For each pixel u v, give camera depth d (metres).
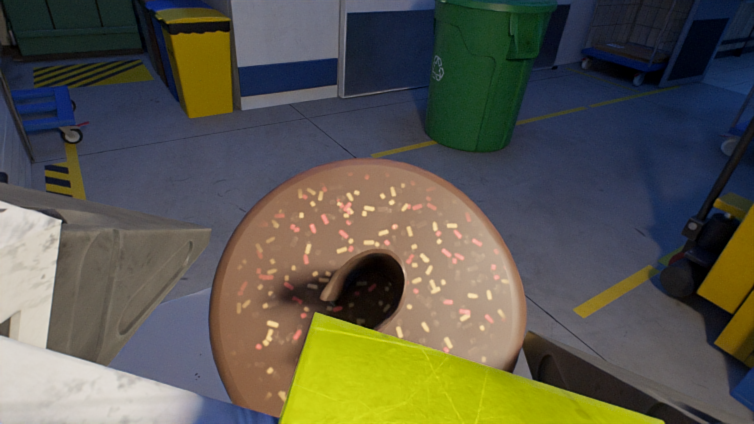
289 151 2.583
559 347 0.107
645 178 2.605
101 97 3.080
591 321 1.607
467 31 2.356
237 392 0.109
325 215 0.122
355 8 3.045
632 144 3.024
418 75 3.640
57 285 0.056
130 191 2.115
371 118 3.096
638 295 1.742
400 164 0.127
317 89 3.293
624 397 0.082
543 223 2.127
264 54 2.946
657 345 1.533
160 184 2.185
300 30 2.999
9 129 1.958
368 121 3.046
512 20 2.259
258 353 0.111
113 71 3.556
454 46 2.456
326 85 3.293
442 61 2.563
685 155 2.929
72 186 2.116
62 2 3.504
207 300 0.335
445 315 0.116
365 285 0.117
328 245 0.120
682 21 4.479
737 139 2.897
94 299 0.069
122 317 0.082
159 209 2.008
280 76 3.061
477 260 0.120
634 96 3.954
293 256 0.118
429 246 0.120
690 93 4.157
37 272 0.052
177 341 0.302
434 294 0.117
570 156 2.791
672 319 1.644
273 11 2.840
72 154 2.376
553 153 2.812
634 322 1.618
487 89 2.501
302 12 2.945
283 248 0.119
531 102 3.622
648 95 4.011
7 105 2.070
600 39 4.906
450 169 2.531
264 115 3.009
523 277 1.786
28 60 3.612
